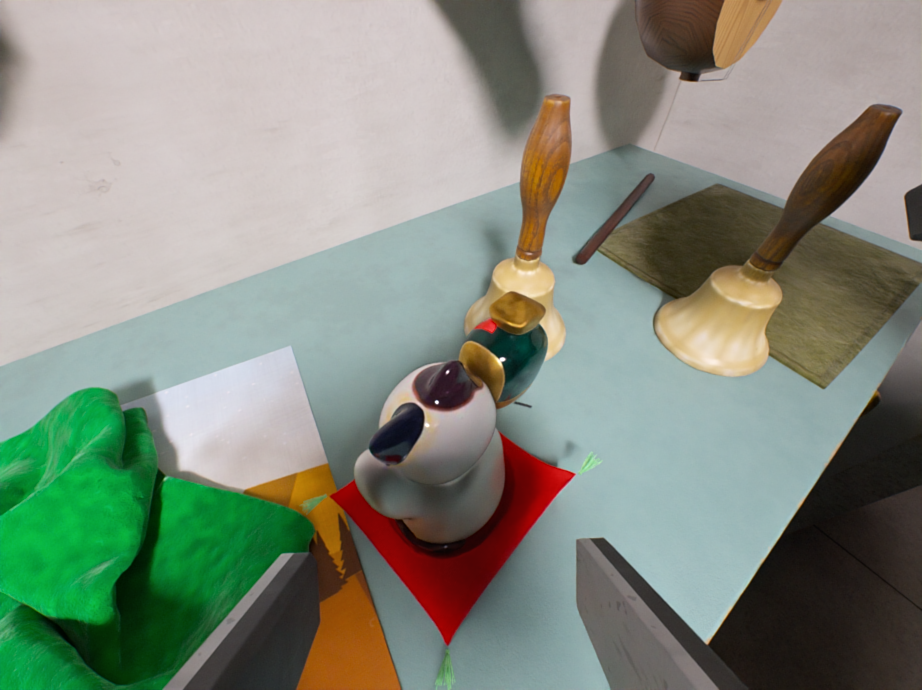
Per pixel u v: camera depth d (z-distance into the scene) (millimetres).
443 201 418
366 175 343
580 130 482
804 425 231
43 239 235
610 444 222
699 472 210
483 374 143
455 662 153
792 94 455
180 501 189
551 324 263
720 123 529
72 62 198
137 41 208
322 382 252
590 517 193
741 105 500
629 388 250
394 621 163
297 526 178
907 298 313
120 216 252
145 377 254
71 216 237
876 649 736
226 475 205
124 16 199
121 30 202
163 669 142
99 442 180
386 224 391
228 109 252
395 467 126
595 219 404
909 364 478
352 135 313
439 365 133
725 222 397
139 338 279
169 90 228
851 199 454
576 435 226
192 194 270
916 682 701
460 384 123
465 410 121
